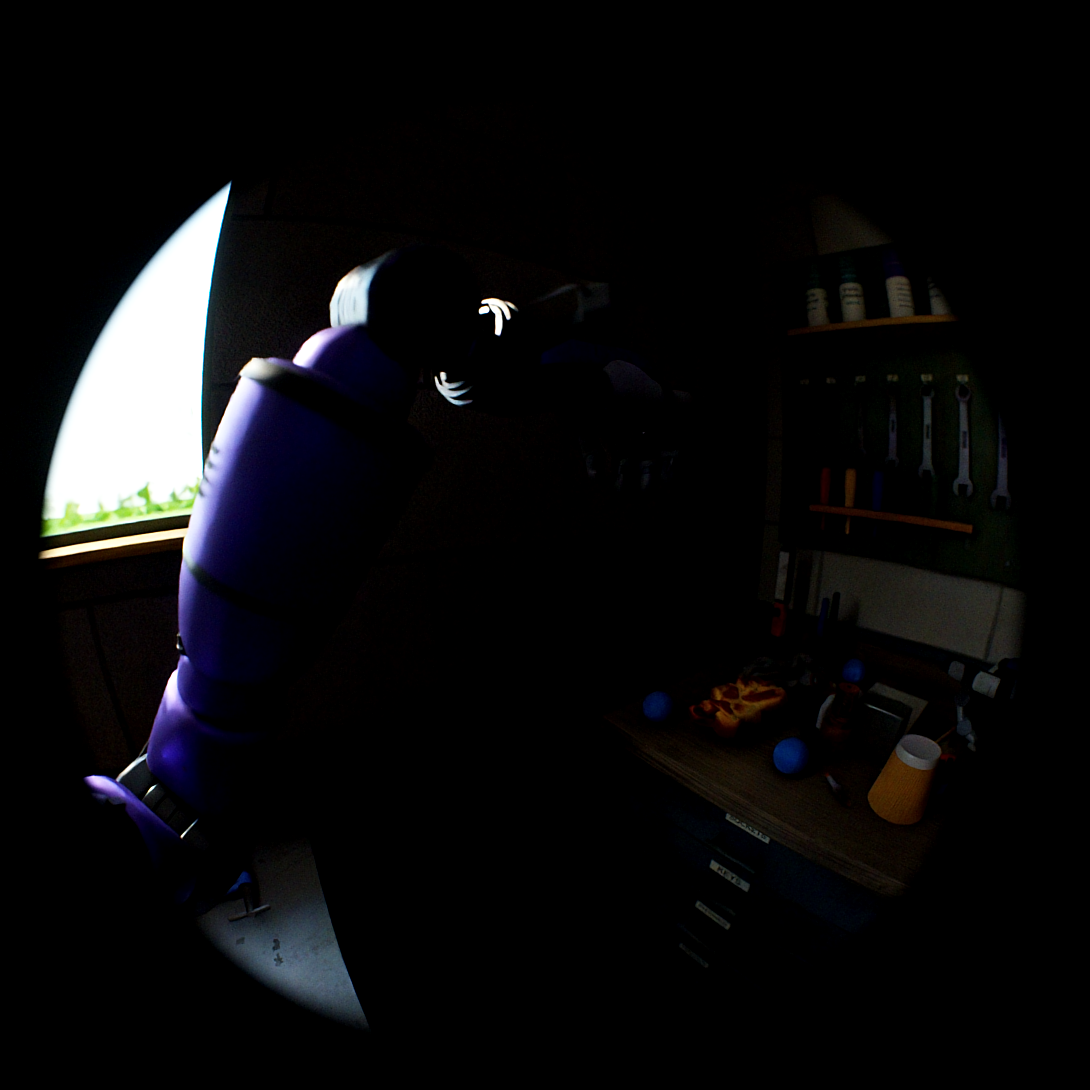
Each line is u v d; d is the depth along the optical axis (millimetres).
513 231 571
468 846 756
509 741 762
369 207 443
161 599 409
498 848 803
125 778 211
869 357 765
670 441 464
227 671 218
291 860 456
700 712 695
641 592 888
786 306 911
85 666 350
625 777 828
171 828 209
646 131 667
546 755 824
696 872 675
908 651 817
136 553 374
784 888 509
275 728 272
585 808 936
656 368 802
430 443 581
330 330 210
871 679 847
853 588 941
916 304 620
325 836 582
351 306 211
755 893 557
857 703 611
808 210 777
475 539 651
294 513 201
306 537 210
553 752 833
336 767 580
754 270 969
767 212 880
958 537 665
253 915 342
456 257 213
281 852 466
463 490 624
